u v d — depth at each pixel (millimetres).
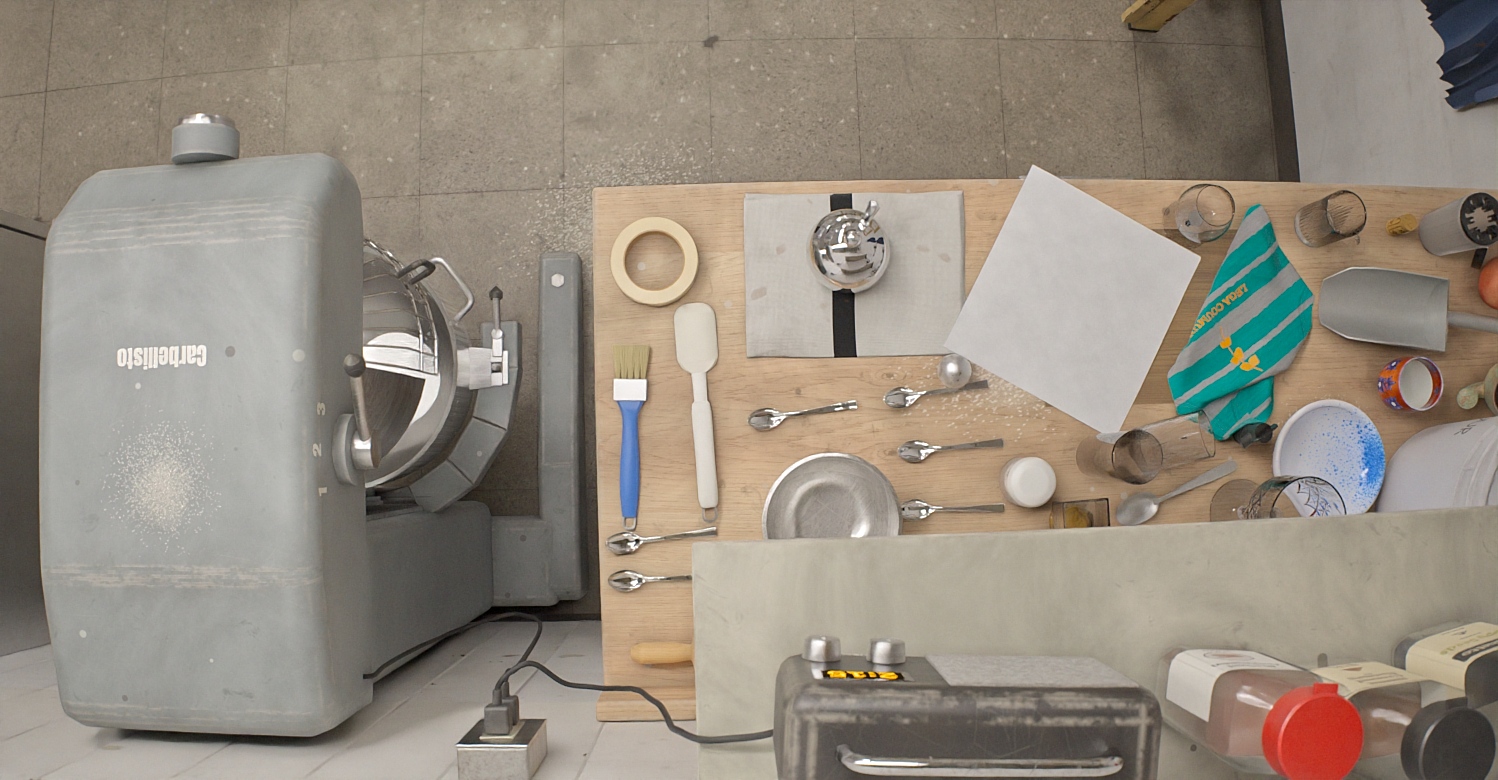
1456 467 1287
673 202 1490
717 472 1478
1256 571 895
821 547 896
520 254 2373
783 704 757
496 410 1861
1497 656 840
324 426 1208
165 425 1164
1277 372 1459
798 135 2382
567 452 2241
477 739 1131
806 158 2380
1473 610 893
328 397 1224
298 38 2392
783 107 2384
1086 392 1479
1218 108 2384
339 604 1233
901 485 1477
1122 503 1468
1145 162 2379
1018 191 1491
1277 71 2339
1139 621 894
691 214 1490
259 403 1166
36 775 1069
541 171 2379
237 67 2390
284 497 1160
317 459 1188
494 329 1844
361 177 2380
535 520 2231
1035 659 848
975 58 2388
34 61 2392
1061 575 895
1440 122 1744
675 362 1483
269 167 1246
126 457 1162
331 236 1239
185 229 1180
